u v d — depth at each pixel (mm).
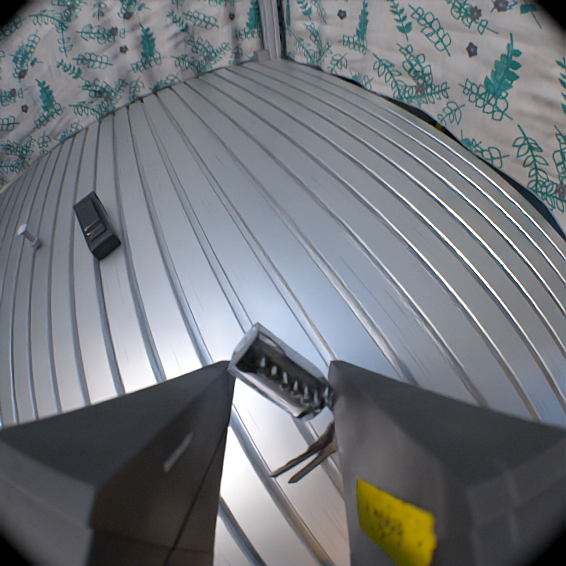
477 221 267
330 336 216
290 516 155
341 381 85
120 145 432
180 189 346
